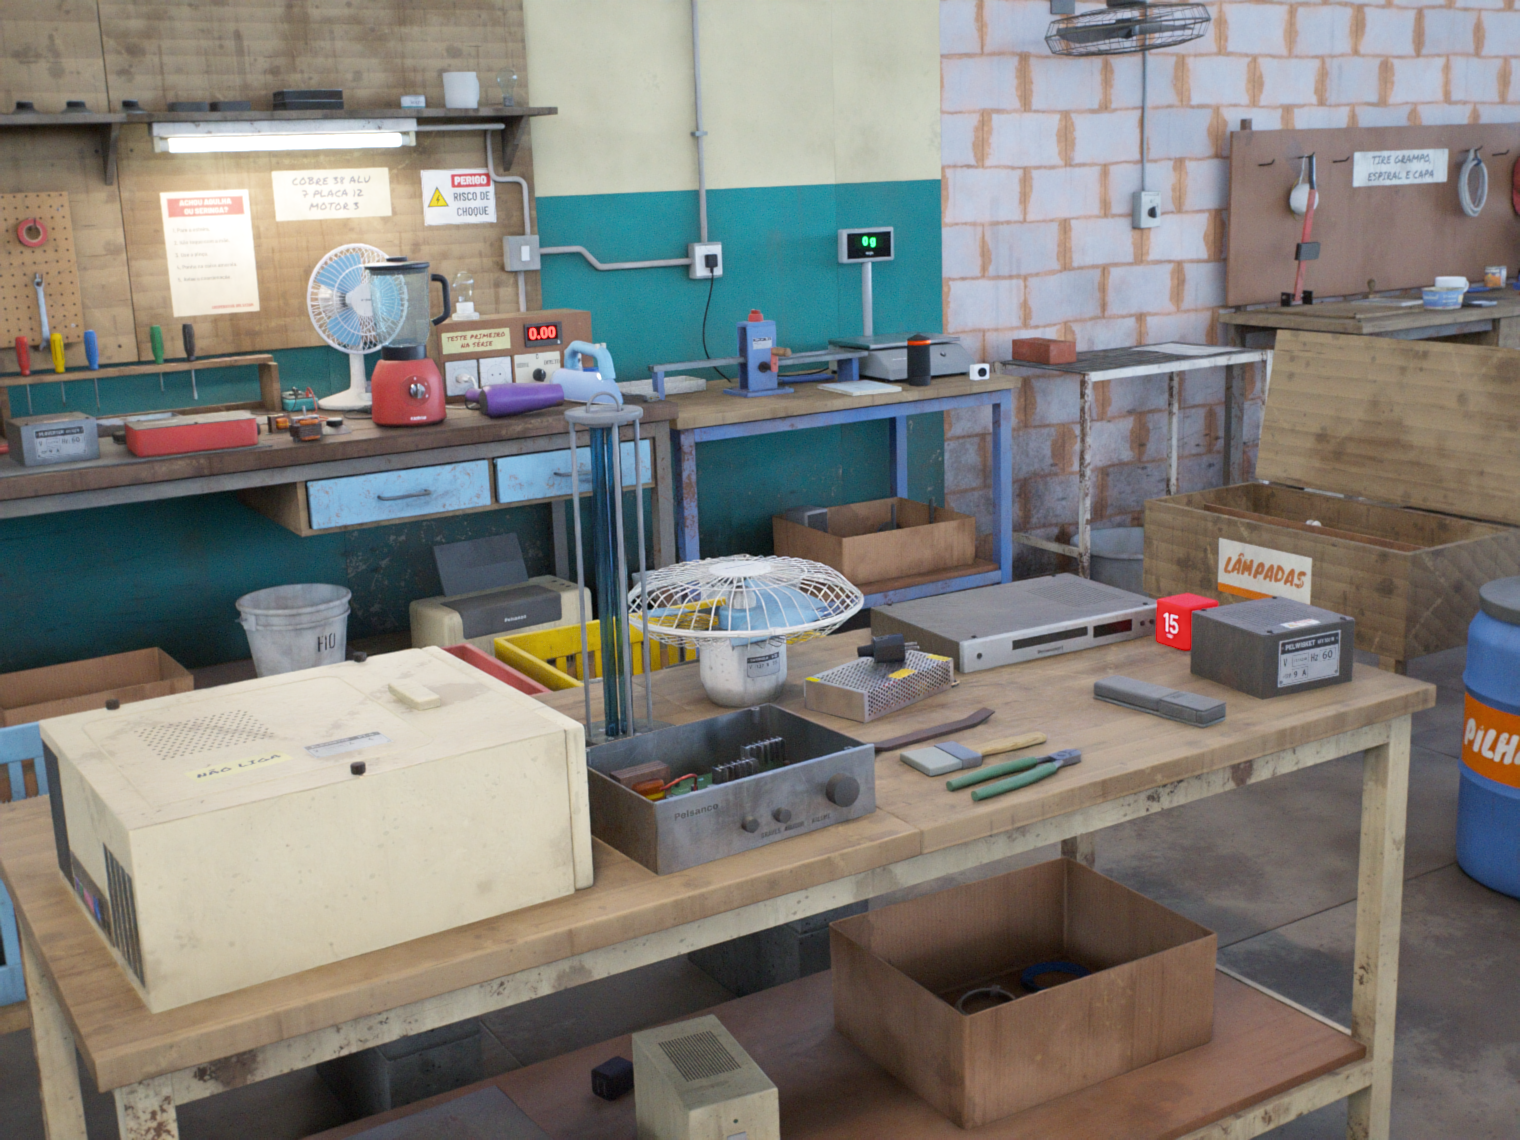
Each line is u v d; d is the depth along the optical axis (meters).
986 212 5.472
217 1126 2.641
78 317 4.067
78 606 4.226
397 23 4.362
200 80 4.138
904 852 1.770
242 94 4.194
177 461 3.557
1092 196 5.690
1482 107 6.634
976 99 5.374
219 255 4.232
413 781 1.535
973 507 5.658
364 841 1.518
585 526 4.920
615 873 1.693
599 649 2.885
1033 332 5.660
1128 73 5.677
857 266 5.251
